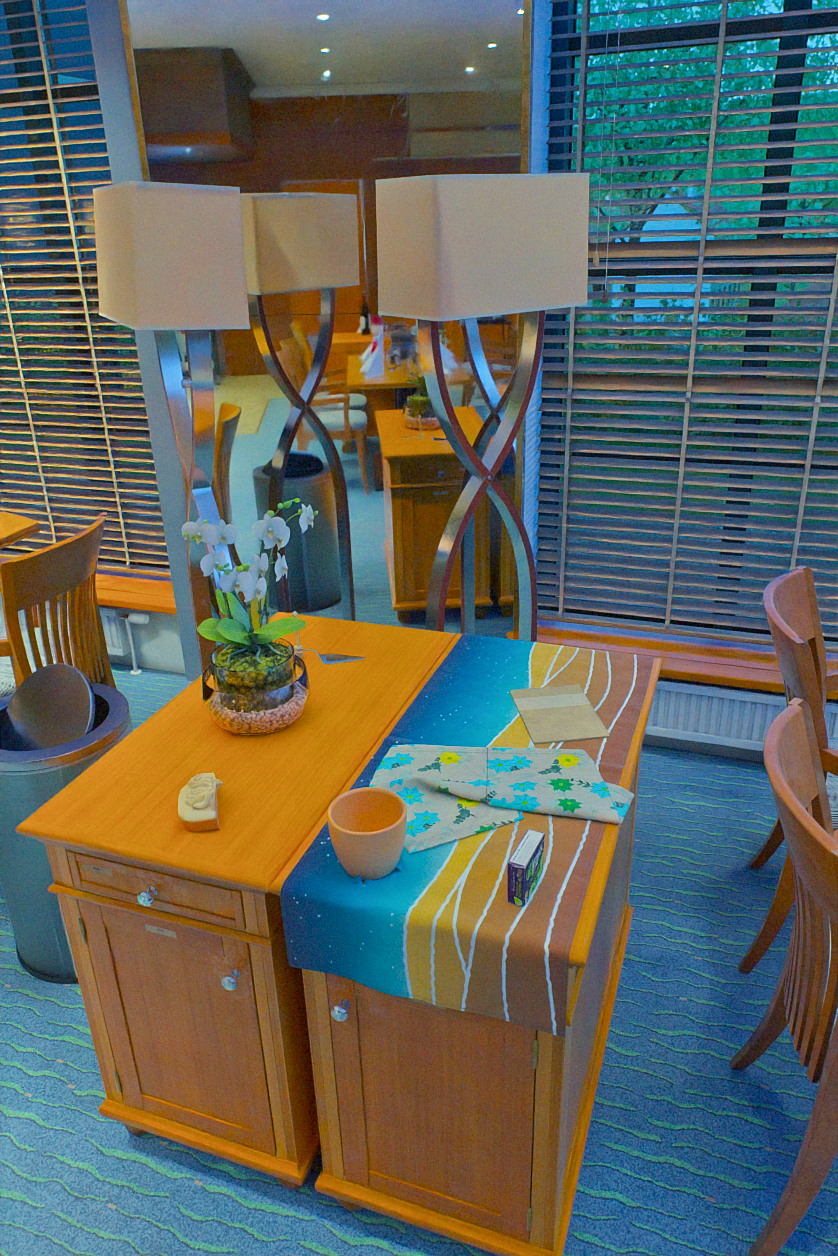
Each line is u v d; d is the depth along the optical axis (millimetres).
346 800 1417
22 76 3148
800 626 2187
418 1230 1693
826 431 2735
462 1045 1422
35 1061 2064
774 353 2715
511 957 1267
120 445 3654
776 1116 1879
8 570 2463
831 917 1357
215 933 1501
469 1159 1525
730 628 3151
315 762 1684
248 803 1573
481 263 2133
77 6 3020
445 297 2104
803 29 2392
